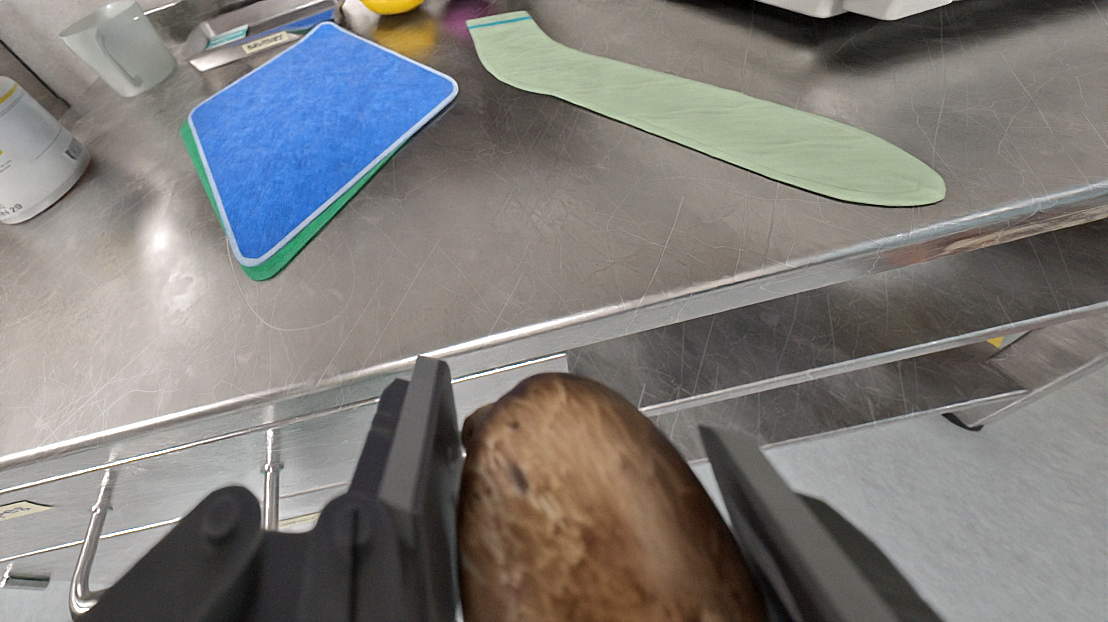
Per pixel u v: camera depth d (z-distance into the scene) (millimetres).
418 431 61
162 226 276
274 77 413
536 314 159
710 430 58
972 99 176
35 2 599
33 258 292
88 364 204
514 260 180
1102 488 434
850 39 224
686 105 220
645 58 265
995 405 448
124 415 177
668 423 475
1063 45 183
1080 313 282
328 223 232
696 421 470
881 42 216
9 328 241
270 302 201
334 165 267
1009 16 205
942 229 142
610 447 54
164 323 210
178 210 285
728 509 56
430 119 282
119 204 315
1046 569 408
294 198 253
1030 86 173
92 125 468
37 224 328
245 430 183
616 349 345
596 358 345
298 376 168
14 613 626
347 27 474
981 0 219
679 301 150
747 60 235
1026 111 165
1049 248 313
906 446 496
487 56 323
